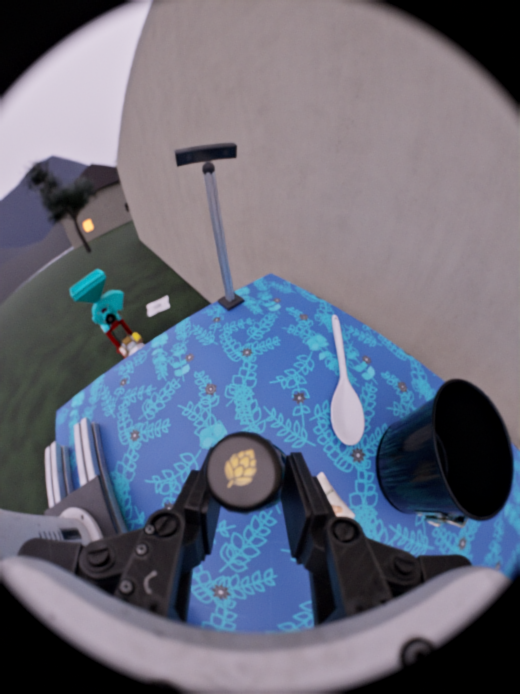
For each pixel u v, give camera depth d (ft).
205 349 1.271
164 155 3.106
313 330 1.326
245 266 3.216
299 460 0.222
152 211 6.664
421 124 0.415
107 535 0.362
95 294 3.315
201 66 0.889
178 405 0.982
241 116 1.307
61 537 0.198
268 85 0.847
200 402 0.994
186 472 0.725
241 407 0.964
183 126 2.007
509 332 0.536
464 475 0.375
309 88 0.699
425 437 0.406
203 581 0.366
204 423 0.907
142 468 0.718
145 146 3.608
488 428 0.339
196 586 0.344
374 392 0.938
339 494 0.611
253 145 1.526
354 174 1.051
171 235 5.988
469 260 0.678
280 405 0.956
